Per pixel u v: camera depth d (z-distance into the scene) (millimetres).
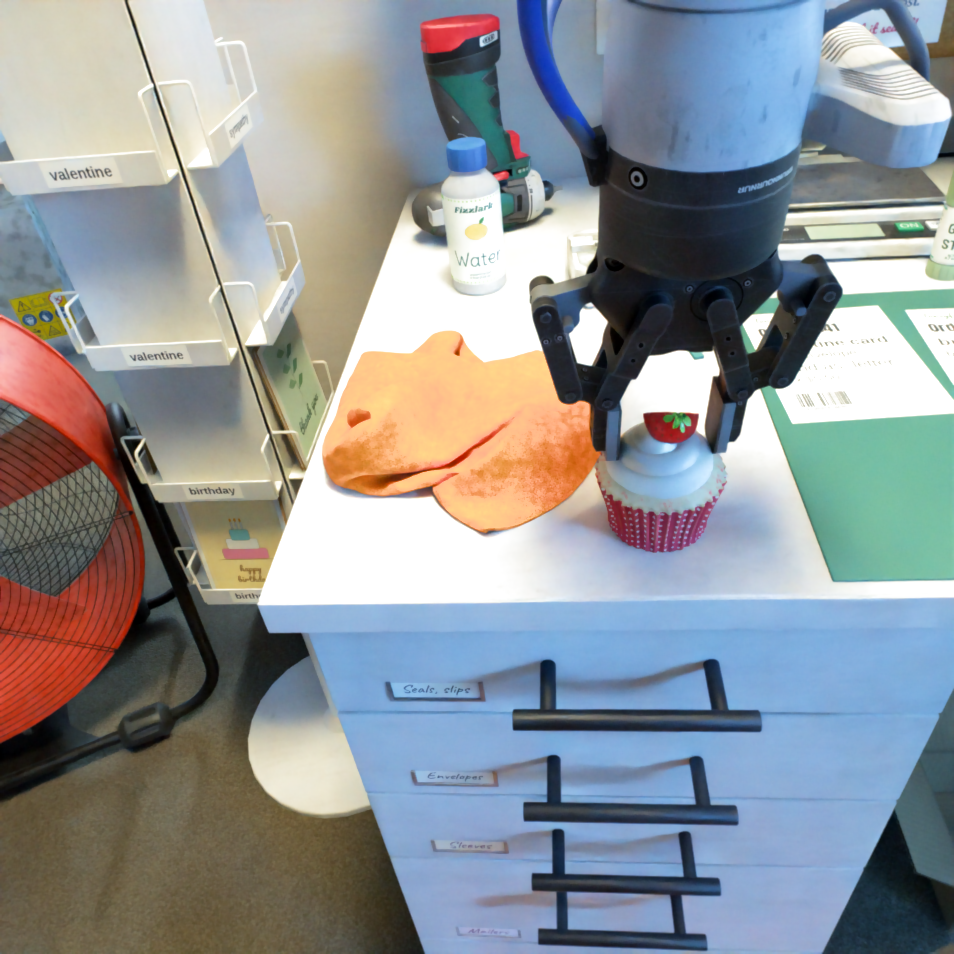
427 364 550
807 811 558
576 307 347
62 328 2192
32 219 2012
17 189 596
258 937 988
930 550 403
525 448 452
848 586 392
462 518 452
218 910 1018
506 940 749
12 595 1114
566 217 789
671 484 393
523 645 457
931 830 899
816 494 443
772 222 293
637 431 408
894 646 436
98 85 568
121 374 732
